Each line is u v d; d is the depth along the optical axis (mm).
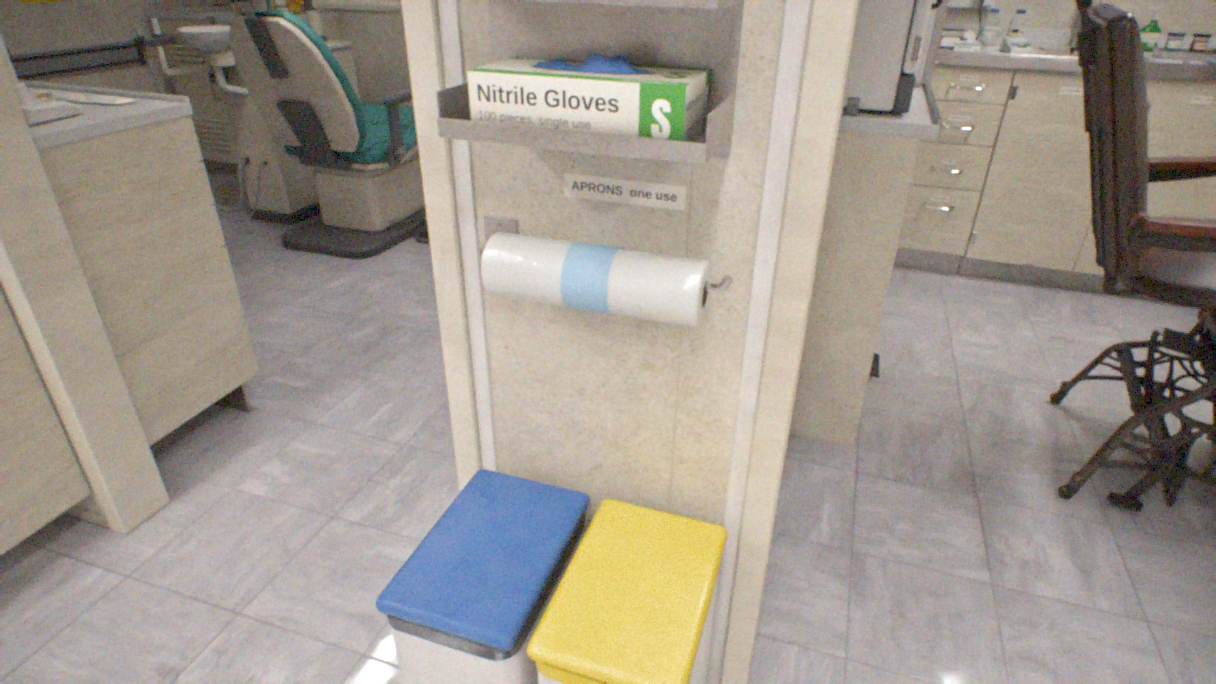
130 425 1627
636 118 711
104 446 1575
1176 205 2686
